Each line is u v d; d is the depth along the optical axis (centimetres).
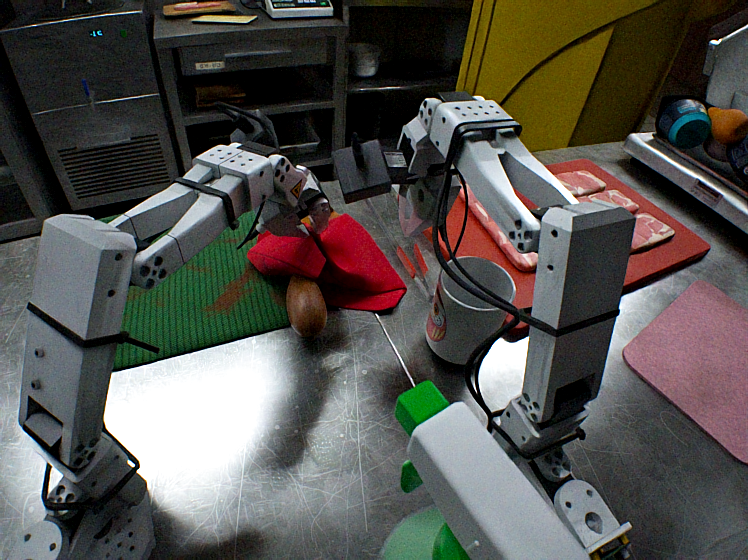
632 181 78.2
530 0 130.8
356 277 48.1
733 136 66.9
